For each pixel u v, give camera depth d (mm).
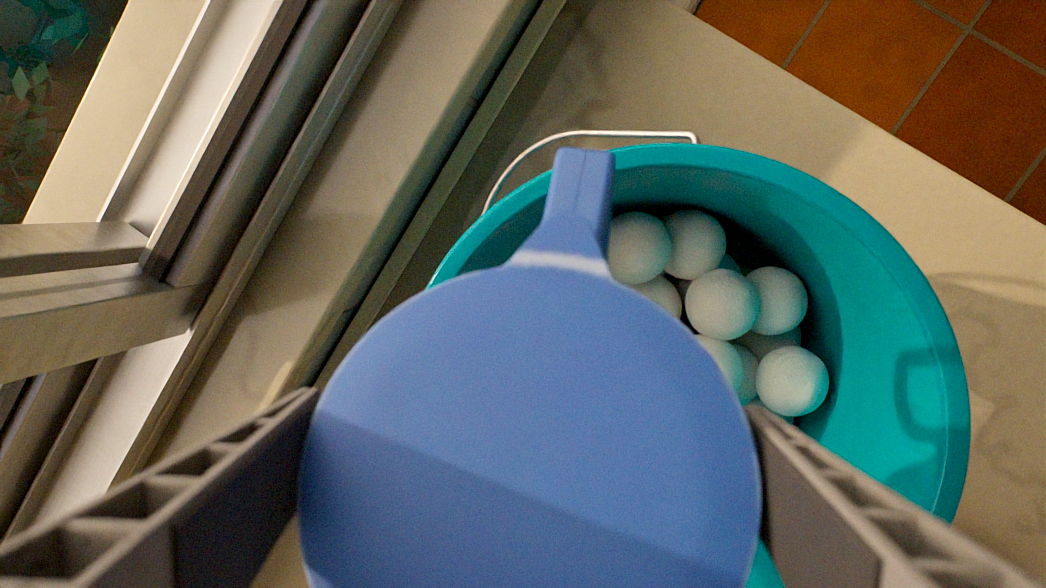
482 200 473
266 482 129
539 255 160
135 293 340
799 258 353
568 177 180
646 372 146
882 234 263
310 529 141
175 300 372
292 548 525
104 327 331
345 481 143
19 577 89
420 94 381
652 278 356
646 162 276
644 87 446
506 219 288
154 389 415
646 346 148
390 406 148
